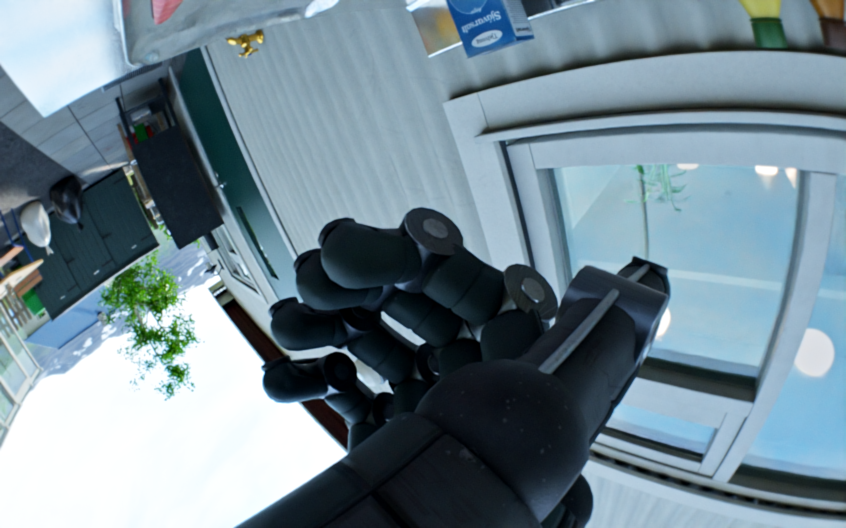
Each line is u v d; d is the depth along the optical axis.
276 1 0.284
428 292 0.091
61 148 1.787
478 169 0.640
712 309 1.513
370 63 0.717
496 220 0.678
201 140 2.063
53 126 1.394
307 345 0.101
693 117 0.305
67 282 3.274
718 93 0.277
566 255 0.691
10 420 1.661
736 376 0.491
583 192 2.405
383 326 0.117
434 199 0.809
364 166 0.936
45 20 0.097
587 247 2.526
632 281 0.065
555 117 0.474
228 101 1.381
